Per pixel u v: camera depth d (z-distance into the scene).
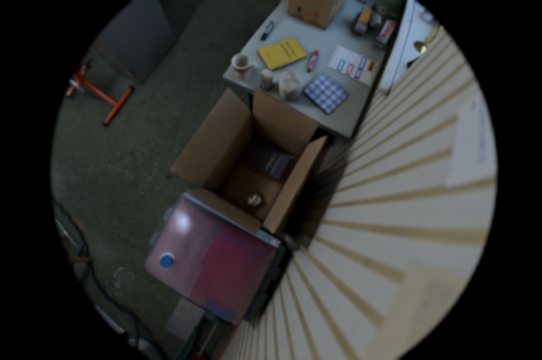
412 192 0.306
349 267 0.379
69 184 1.496
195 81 1.734
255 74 0.898
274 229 0.626
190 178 0.740
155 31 1.529
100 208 1.469
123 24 1.211
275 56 0.900
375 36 0.982
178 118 1.652
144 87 1.710
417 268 0.218
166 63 1.771
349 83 0.906
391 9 0.985
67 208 1.450
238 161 1.069
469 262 0.152
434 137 0.311
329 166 1.148
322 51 0.941
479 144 0.202
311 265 0.596
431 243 0.218
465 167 0.215
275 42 0.943
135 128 1.622
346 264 0.397
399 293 0.223
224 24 1.891
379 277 0.279
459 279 0.153
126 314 1.303
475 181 0.191
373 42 0.971
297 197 1.045
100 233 1.427
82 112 1.644
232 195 1.030
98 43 1.212
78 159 1.546
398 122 0.494
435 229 0.223
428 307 0.171
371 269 0.309
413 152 0.359
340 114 0.869
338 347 0.268
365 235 0.386
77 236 1.407
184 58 1.787
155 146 1.594
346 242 0.452
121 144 1.588
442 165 0.263
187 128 1.636
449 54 0.351
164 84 1.721
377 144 0.572
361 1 1.037
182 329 1.303
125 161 1.559
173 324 1.308
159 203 1.498
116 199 1.490
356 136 0.876
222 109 0.763
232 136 0.819
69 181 1.501
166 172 1.552
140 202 1.494
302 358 0.339
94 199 1.481
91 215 1.452
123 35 1.274
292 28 0.968
